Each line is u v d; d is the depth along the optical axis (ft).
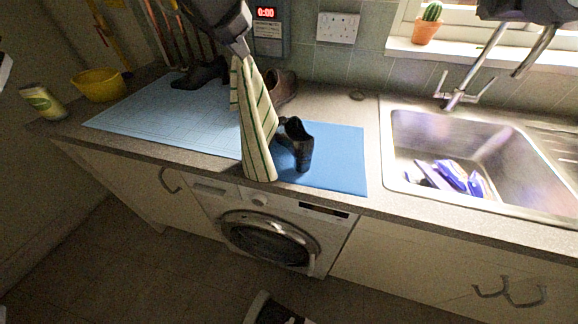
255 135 1.324
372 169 1.780
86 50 3.792
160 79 2.943
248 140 1.375
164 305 3.483
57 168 3.959
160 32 2.871
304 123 2.240
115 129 2.117
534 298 2.062
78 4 3.163
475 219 1.455
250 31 2.728
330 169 1.771
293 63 2.879
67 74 3.820
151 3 2.820
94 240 4.244
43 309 3.425
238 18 0.768
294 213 2.145
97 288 3.646
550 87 2.280
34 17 3.289
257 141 1.347
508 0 0.938
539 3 0.799
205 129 2.135
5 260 3.531
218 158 1.851
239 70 1.118
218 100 2.551
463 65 2.354
